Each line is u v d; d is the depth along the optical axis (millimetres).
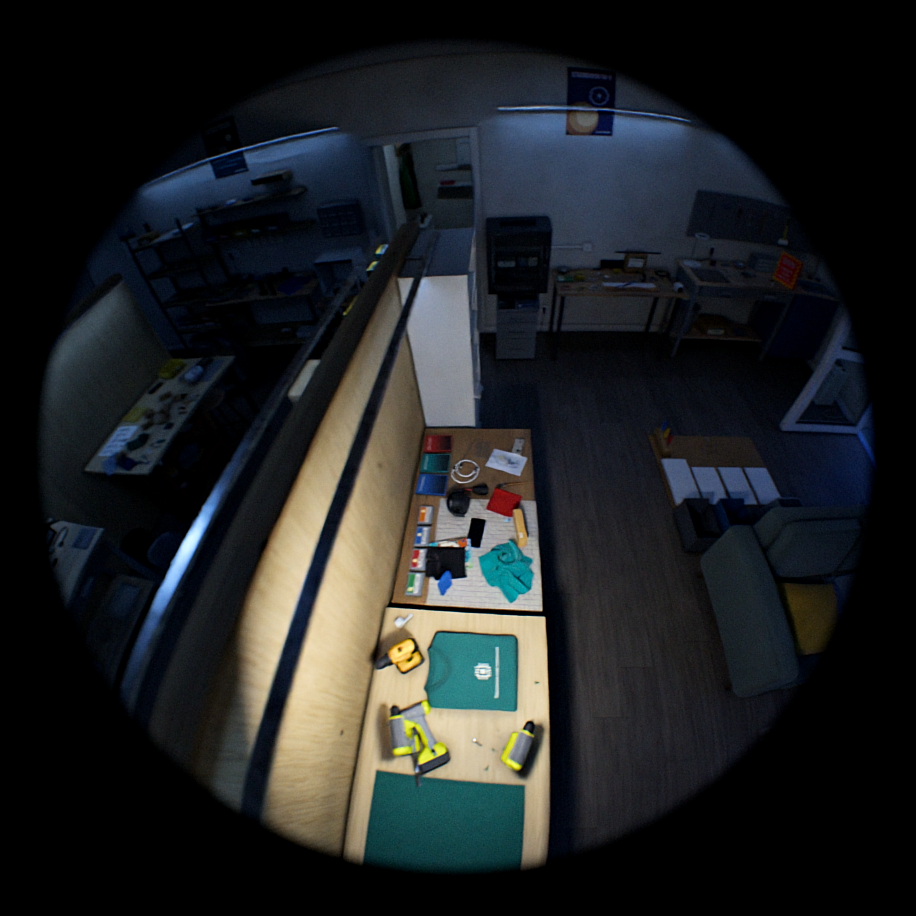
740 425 3154
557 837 1489
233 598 675
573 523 2666
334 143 3047
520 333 3787
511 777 1141
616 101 2587
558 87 2575
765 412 3236
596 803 1579
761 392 3421
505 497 1973
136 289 4269
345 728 1143
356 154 3119
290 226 3530
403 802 1106
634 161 2950
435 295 1746
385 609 1579
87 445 2289
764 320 3720
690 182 2995
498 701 1278
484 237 3640
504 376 3872
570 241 3583
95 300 2153
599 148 2913
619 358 3929
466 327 1863
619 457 3032
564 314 4207
